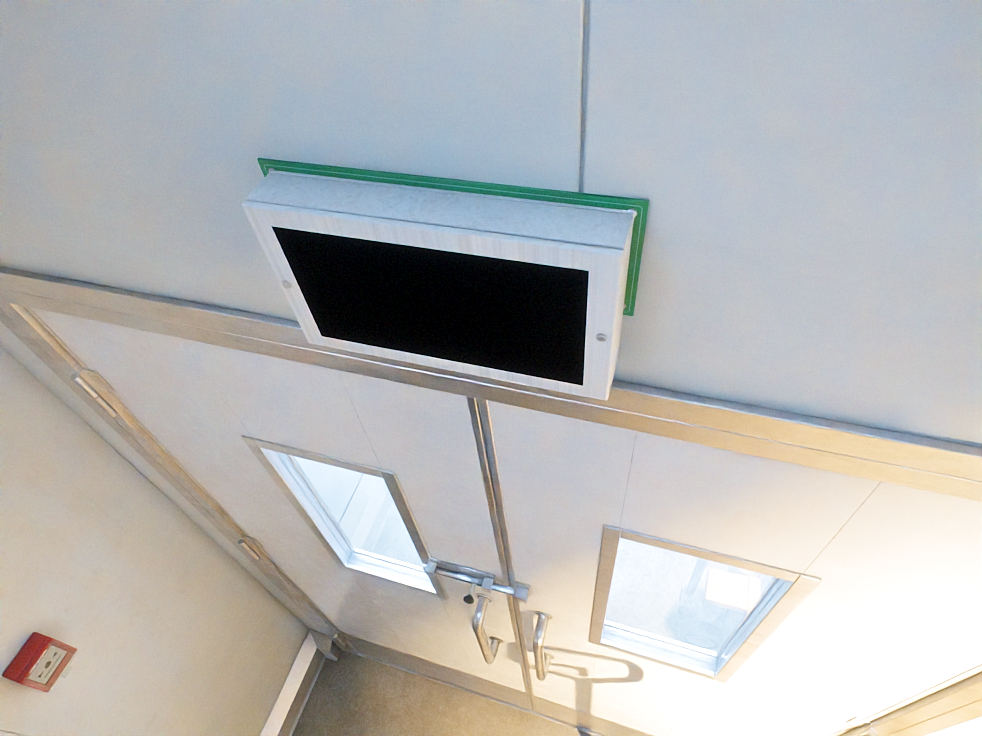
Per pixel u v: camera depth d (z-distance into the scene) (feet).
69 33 1.727
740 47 1.235
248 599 6.742
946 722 3.628
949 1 1.081
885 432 1.942
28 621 4.229
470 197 1.699
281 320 2.515
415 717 7.921
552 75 1.396
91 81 1.840
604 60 1.335
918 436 1.924
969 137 1.236
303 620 7.885
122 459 4.742
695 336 1.889
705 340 1.889
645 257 1.713
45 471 4.143
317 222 1.737
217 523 5.263
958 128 1.230
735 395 2.042
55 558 4.339
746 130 1.358
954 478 1.971
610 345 1.760
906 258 1.478
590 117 1.445
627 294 1.828
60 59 1.811
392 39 1.447
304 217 1.737
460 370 2.090
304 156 1.810
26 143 2.159
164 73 1.732
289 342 2.580
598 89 1.388
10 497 3.944
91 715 4.916
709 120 1.366
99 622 4.819
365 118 1.641
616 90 1.377
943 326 1.593
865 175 1.356
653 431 2.275
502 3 1.309
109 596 4.867
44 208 2.436
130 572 5.030
